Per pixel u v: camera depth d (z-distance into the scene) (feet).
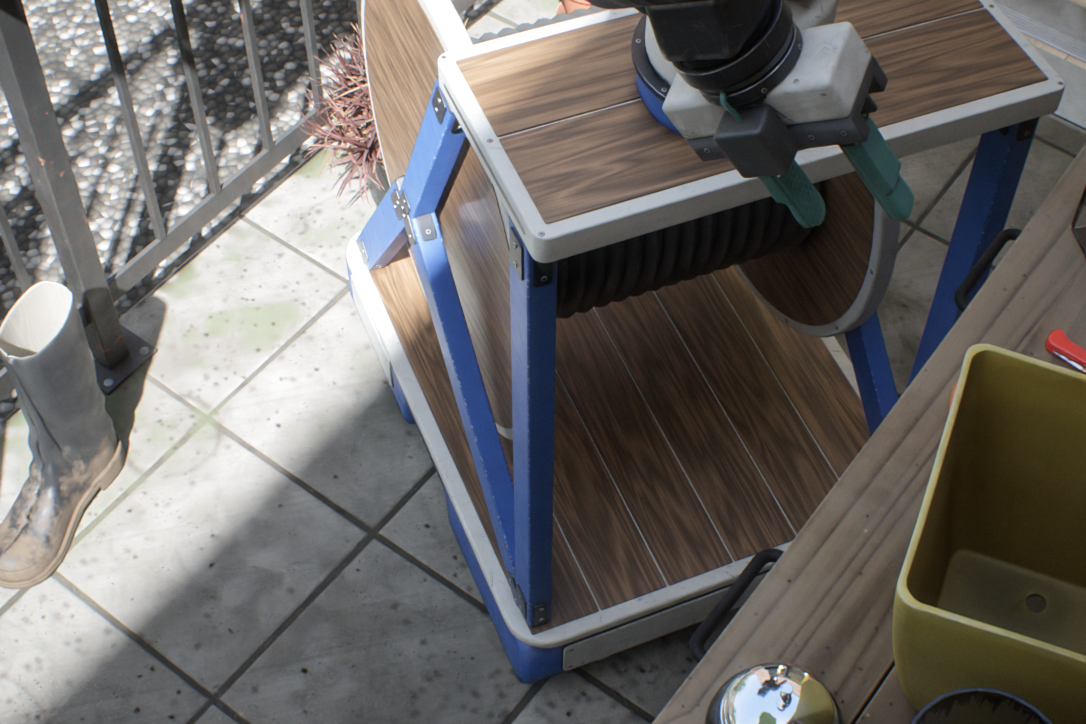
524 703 6.249
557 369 6.651
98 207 7.953
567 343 6.737
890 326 7.453
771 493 6.266
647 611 5.956
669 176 4.235
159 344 7.373
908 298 7.563
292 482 6.900
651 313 6.842
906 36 4.609
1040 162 8.158
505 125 4.358
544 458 5.030
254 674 6.315
